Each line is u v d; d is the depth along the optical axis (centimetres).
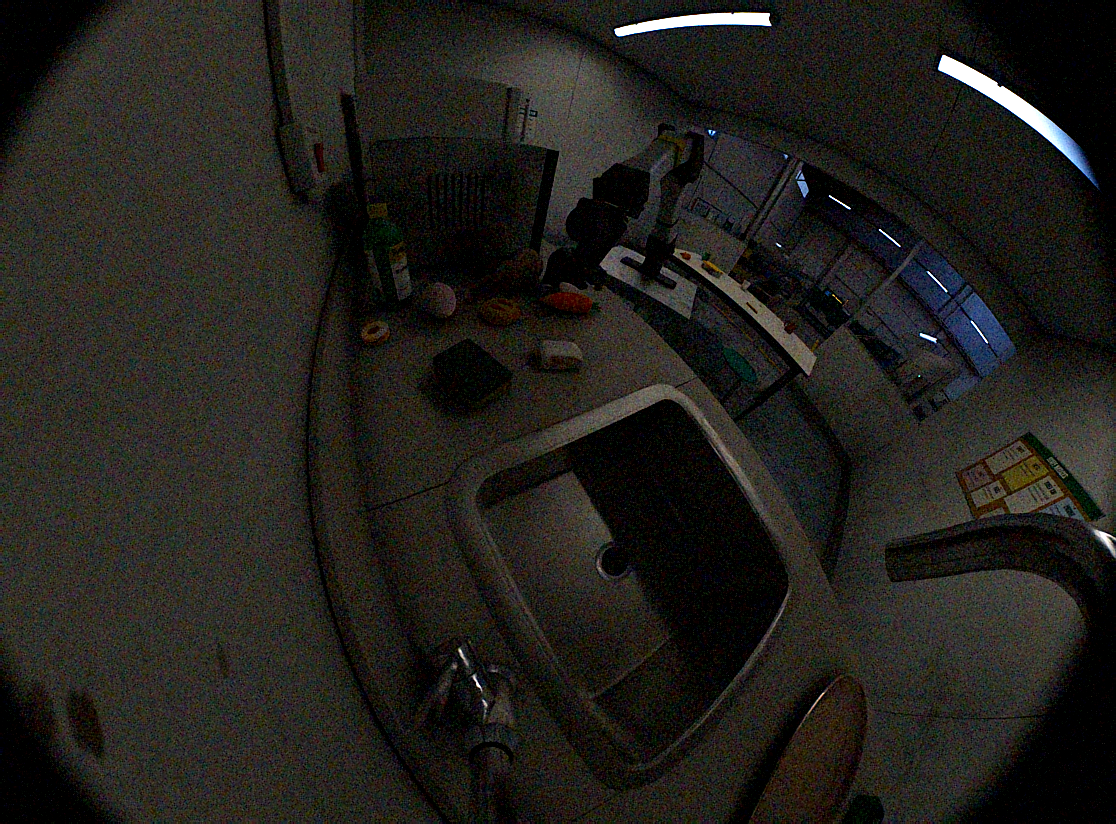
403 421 27.6
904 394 172.1
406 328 36.6
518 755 6.2
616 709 19.0
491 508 39.9
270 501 9.8
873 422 131.1
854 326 420.8
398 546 19.9
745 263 794.5
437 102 41.7
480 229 45.5
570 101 142.6
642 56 89.1
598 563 37.0
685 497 41.0
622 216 30.3
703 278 145.7
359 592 12.8
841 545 96.9
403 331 36.1
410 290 38.3
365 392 28.7
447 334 37.1
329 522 13.6
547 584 34.1
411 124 44.9
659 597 34.1
